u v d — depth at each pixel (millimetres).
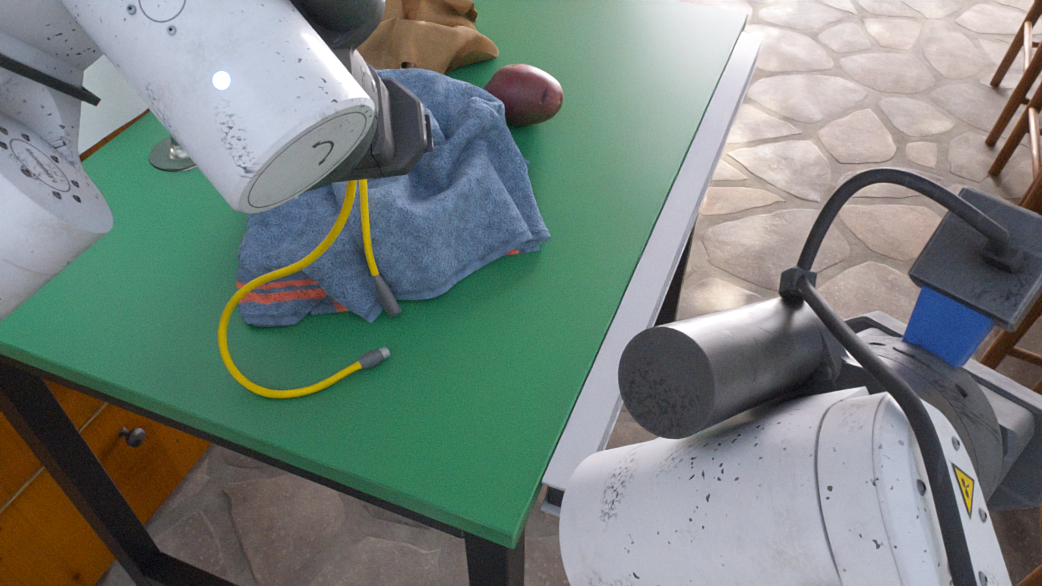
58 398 1094
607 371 669
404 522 1381
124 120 911
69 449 897
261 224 689
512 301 721
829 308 264
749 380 243
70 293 724
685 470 248
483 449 611
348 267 694
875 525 201
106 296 722
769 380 255
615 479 268
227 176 273
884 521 200
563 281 740
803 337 276
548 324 702
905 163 2121
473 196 738
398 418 631
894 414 216
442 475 595
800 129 2229
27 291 299
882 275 1819
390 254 694
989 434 304
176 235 780
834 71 2448
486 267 752
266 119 264
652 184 843
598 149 886
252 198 289
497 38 1059
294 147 275
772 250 1875
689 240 1365
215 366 666
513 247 747
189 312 709
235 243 773
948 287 313
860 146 2170
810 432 226
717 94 972
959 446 233
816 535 212
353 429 623
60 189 298
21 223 275
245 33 267
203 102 266
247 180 271
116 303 716
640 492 256
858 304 1754
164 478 1359
